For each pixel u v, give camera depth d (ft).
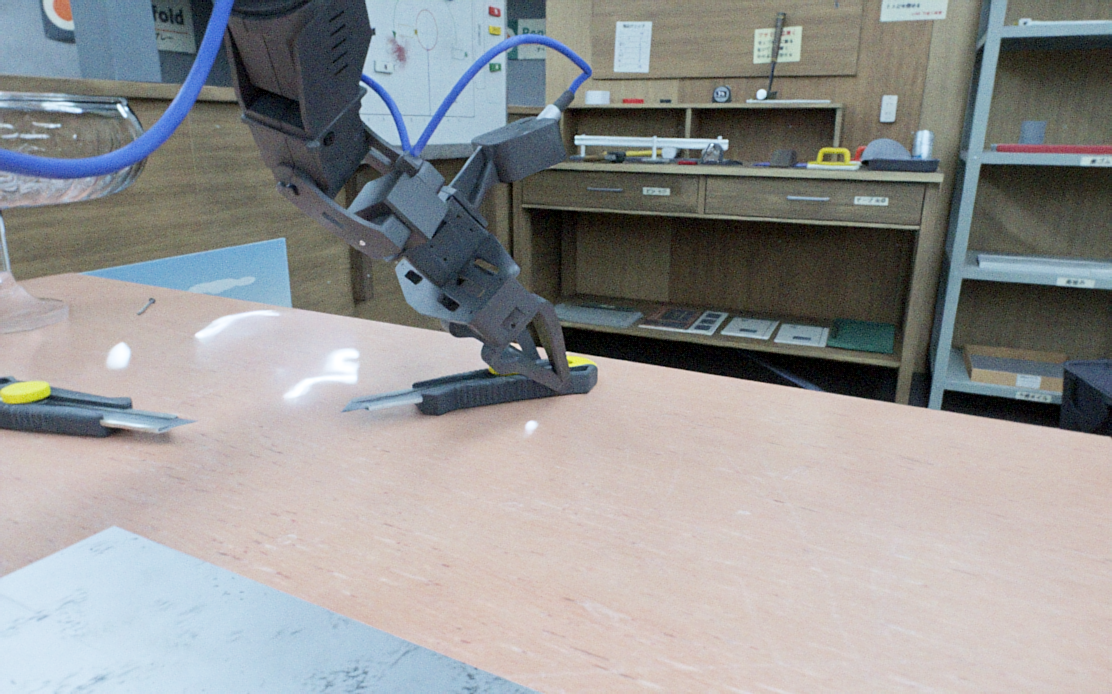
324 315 2.377
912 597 0.977
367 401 1.545
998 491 1.267
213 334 2.149
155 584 0.901
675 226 10.481
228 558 1.046
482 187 1.481
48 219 4.340
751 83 9.606
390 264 7.368
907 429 1.525
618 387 1.752
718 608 0.950
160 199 4.985
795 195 8.004
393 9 6.655
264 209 5.815
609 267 11.037
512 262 1.374
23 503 1.189
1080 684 0.826
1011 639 0.898
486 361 1.508
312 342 2.083
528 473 1.313
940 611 0.949
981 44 7.930
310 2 1.055
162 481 1.268
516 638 0.890
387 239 1.341
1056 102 8.380
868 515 1.183
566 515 1.173
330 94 1.208
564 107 1.558
